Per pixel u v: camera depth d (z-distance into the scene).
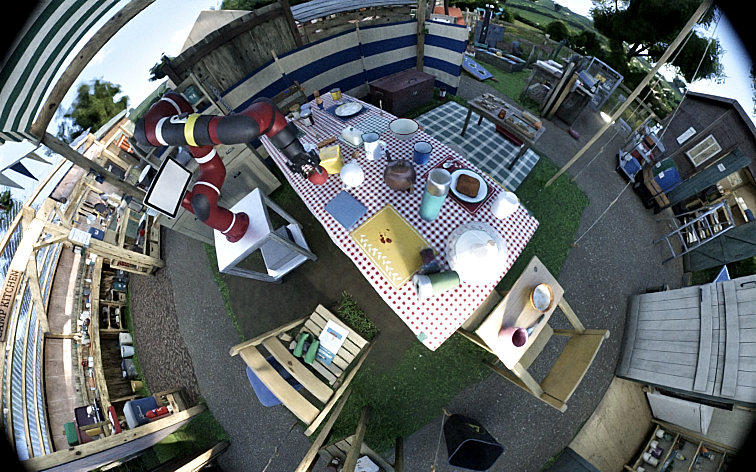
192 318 1.430
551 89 1.420
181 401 0.998
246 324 1.359
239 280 1.508
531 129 1.165
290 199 1.729
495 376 1.018
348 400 1.069
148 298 1.623
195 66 0.619
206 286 1.536
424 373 1.111
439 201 0.540
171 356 1.282
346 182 0.708
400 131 0.875
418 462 0.829
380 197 0.749
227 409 1.068
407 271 0.634
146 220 1.739
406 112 2.008
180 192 0.495
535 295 0.545
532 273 0.575
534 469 0.552
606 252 1.124
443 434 0.908
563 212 1.345
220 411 1.055
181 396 1.037
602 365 0.774
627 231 1.117
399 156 0.815
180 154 0.907
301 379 0.572
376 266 0.653
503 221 0.655
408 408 1.024
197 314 1.440
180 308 1.489
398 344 1.205
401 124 0.860
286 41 0.956
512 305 0.552
